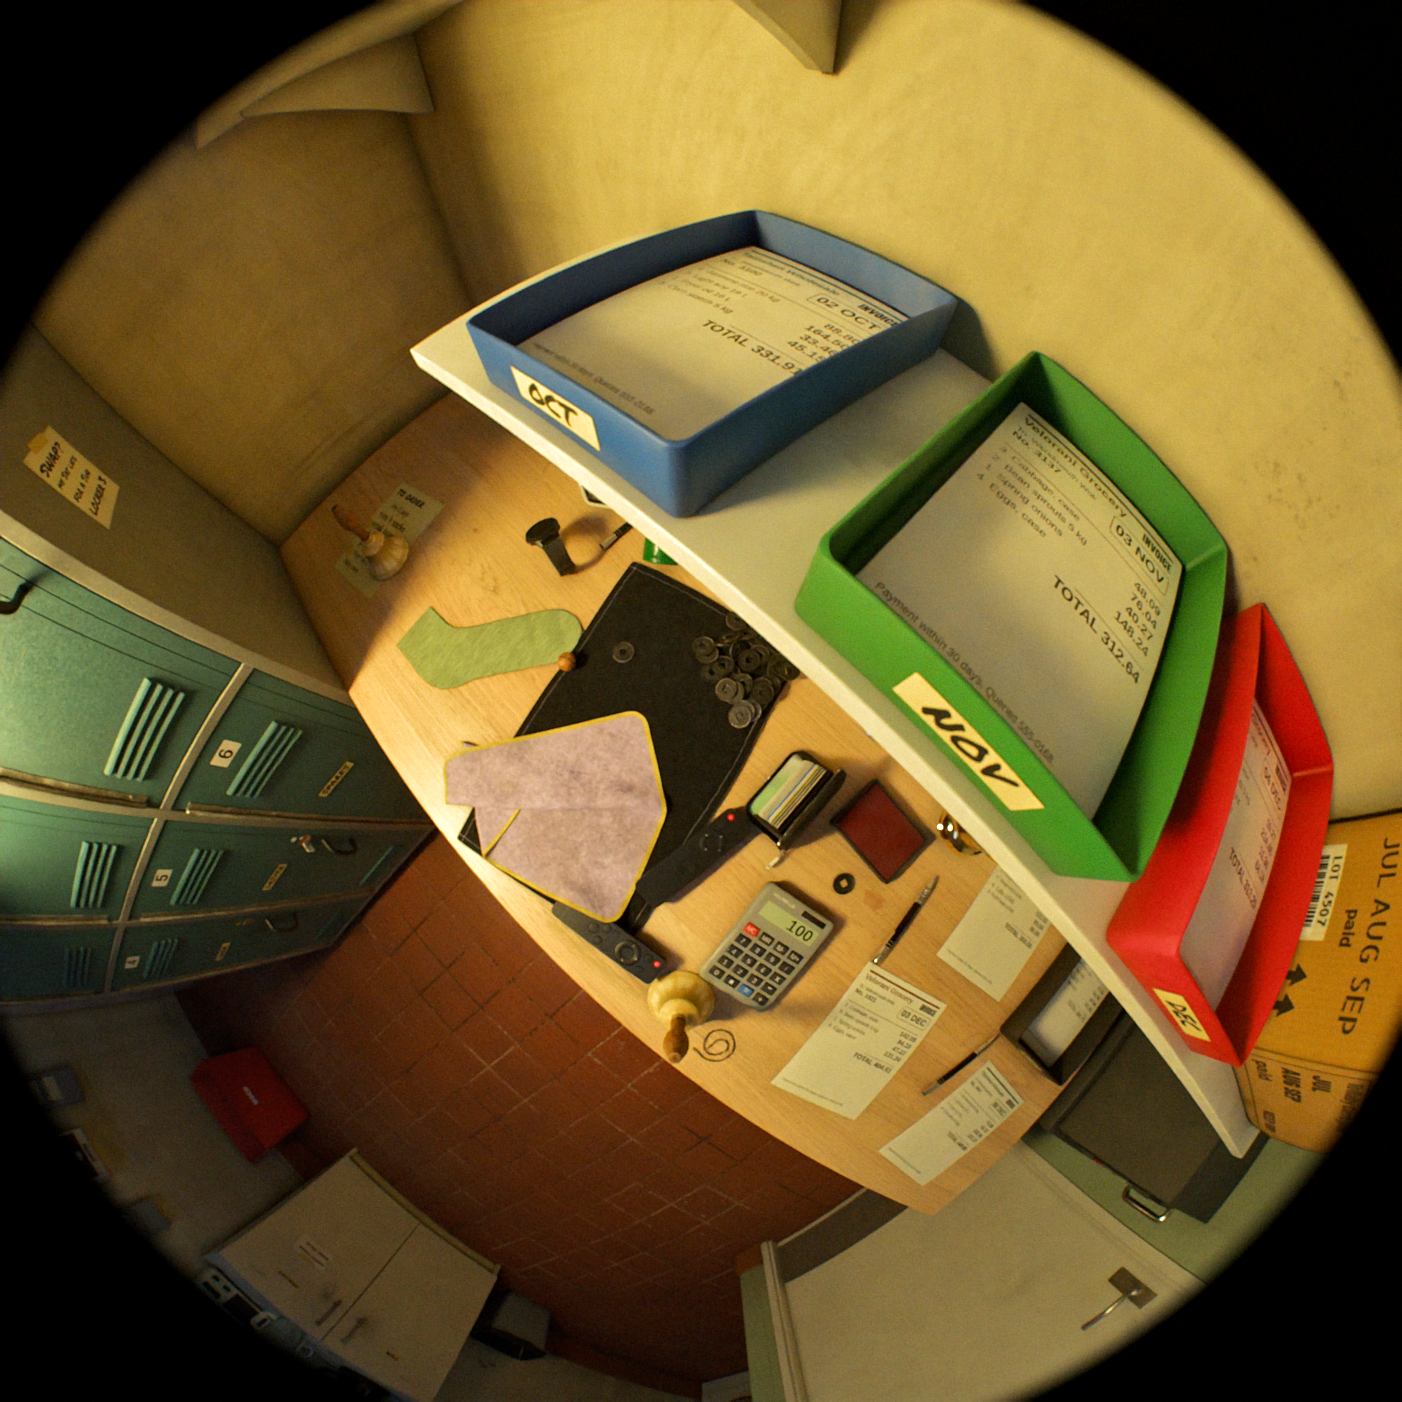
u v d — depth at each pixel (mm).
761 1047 491
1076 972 487
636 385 198
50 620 124
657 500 195
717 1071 482
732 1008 504
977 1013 491
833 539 147
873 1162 434
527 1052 1107
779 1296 608
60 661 148
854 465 211
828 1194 959
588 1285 804
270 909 707
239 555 484
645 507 204
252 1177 527
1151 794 136
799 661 199
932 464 189
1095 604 178
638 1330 700
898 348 197
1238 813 158
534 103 173
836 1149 444
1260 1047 88
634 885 535
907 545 182
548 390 181
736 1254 880
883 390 227
